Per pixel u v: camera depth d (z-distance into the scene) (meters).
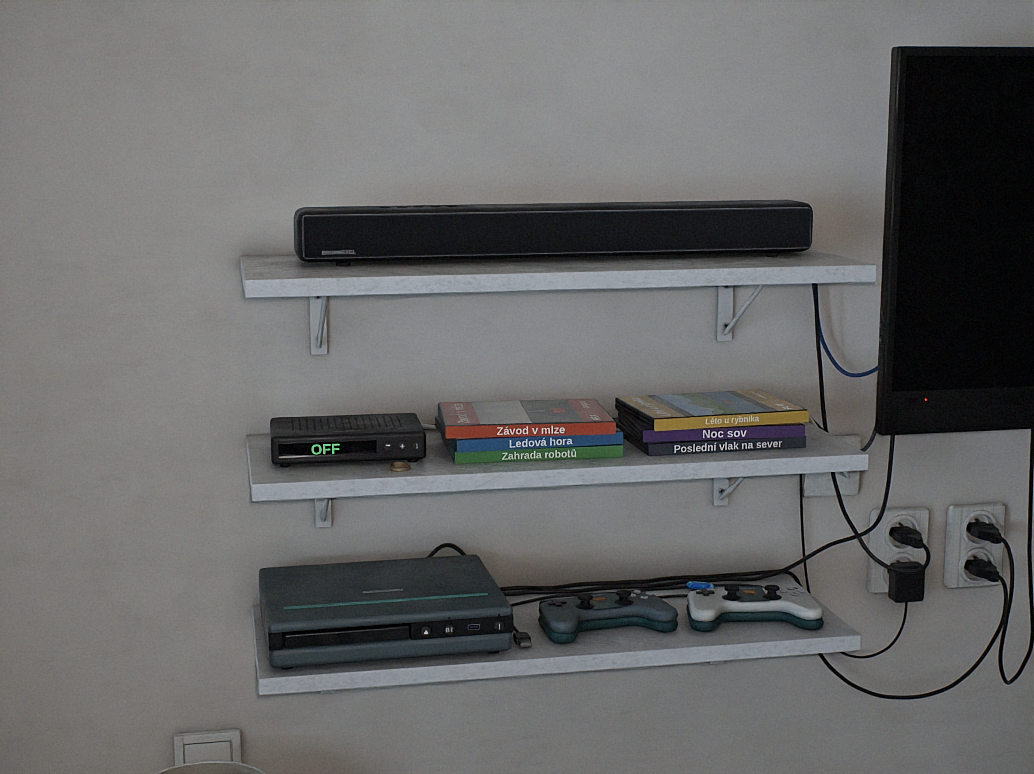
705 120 1.878
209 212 1.783
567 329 1.892
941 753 2.105
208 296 1.800
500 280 1.609
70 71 1.725
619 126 1.859
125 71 1.737
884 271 1.842
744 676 2.026
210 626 1.873
